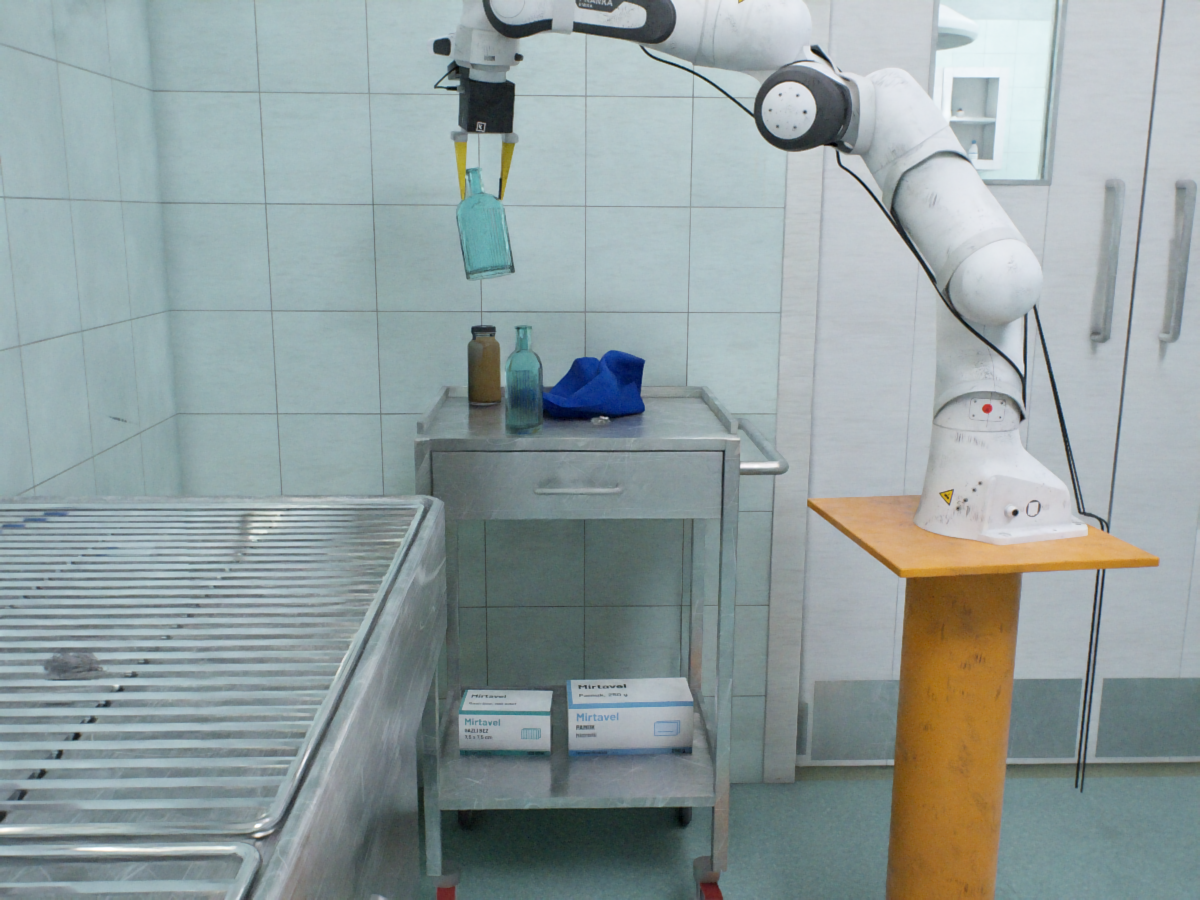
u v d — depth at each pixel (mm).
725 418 1763
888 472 2268
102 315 1793
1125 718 2401
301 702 978
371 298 2109
